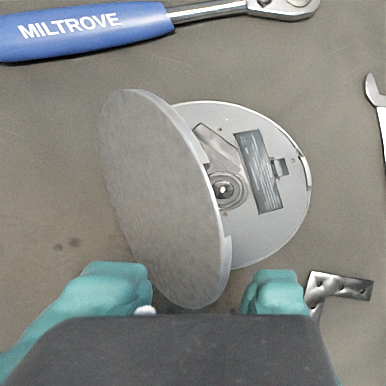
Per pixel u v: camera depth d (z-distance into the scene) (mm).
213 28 266
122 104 195
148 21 242
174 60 260
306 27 287
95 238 256
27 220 244
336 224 313
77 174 249
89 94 247
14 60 227
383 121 312
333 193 309
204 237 179
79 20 230
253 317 52
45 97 240
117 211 244
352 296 321
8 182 239
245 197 276
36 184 244
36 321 96
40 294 251
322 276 310
